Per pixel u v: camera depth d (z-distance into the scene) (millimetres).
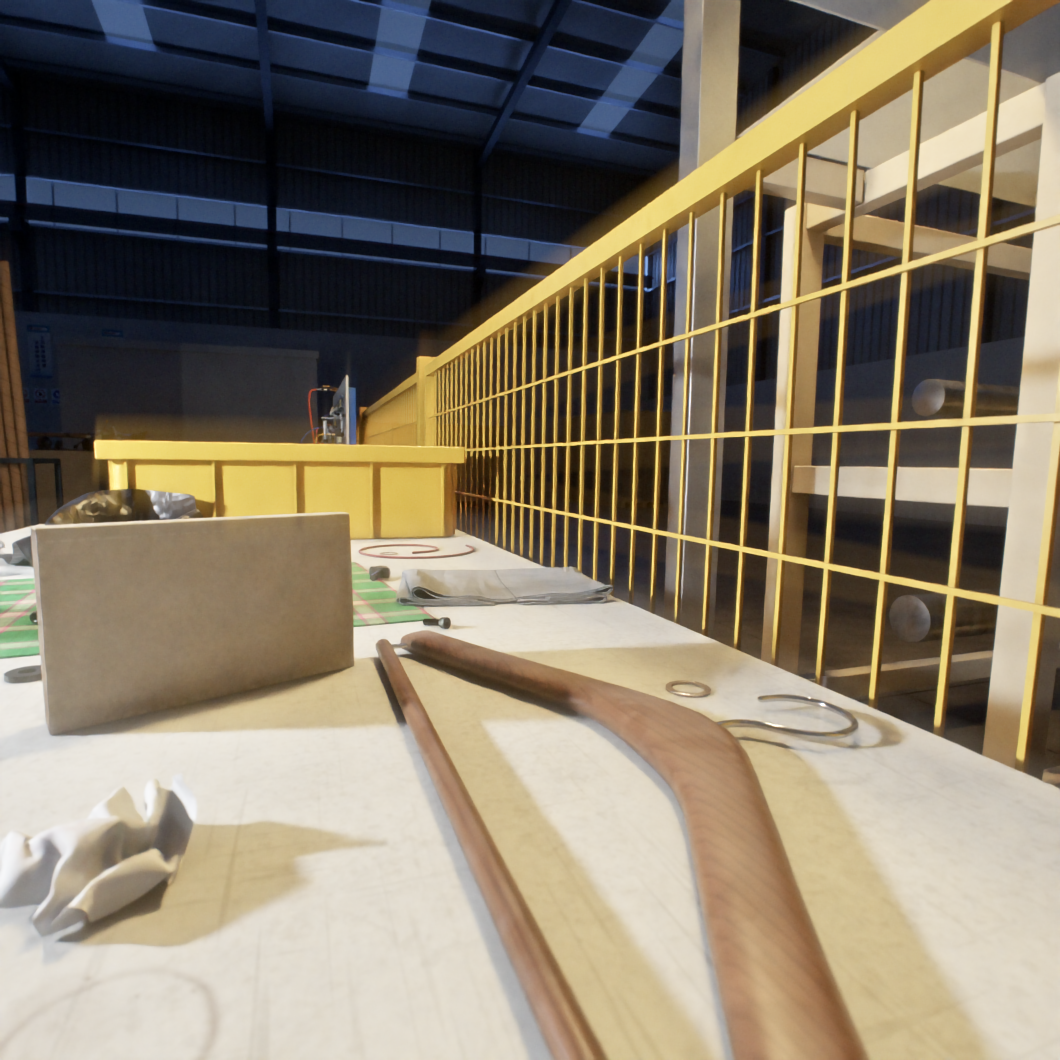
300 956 183
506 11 14190
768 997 153
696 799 248
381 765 301
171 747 315
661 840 243
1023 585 1270
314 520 421
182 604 365
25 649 466
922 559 6704
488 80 16517
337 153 18581
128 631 347
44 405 16854
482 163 19431
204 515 1084
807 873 223
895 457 419
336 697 388
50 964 177
